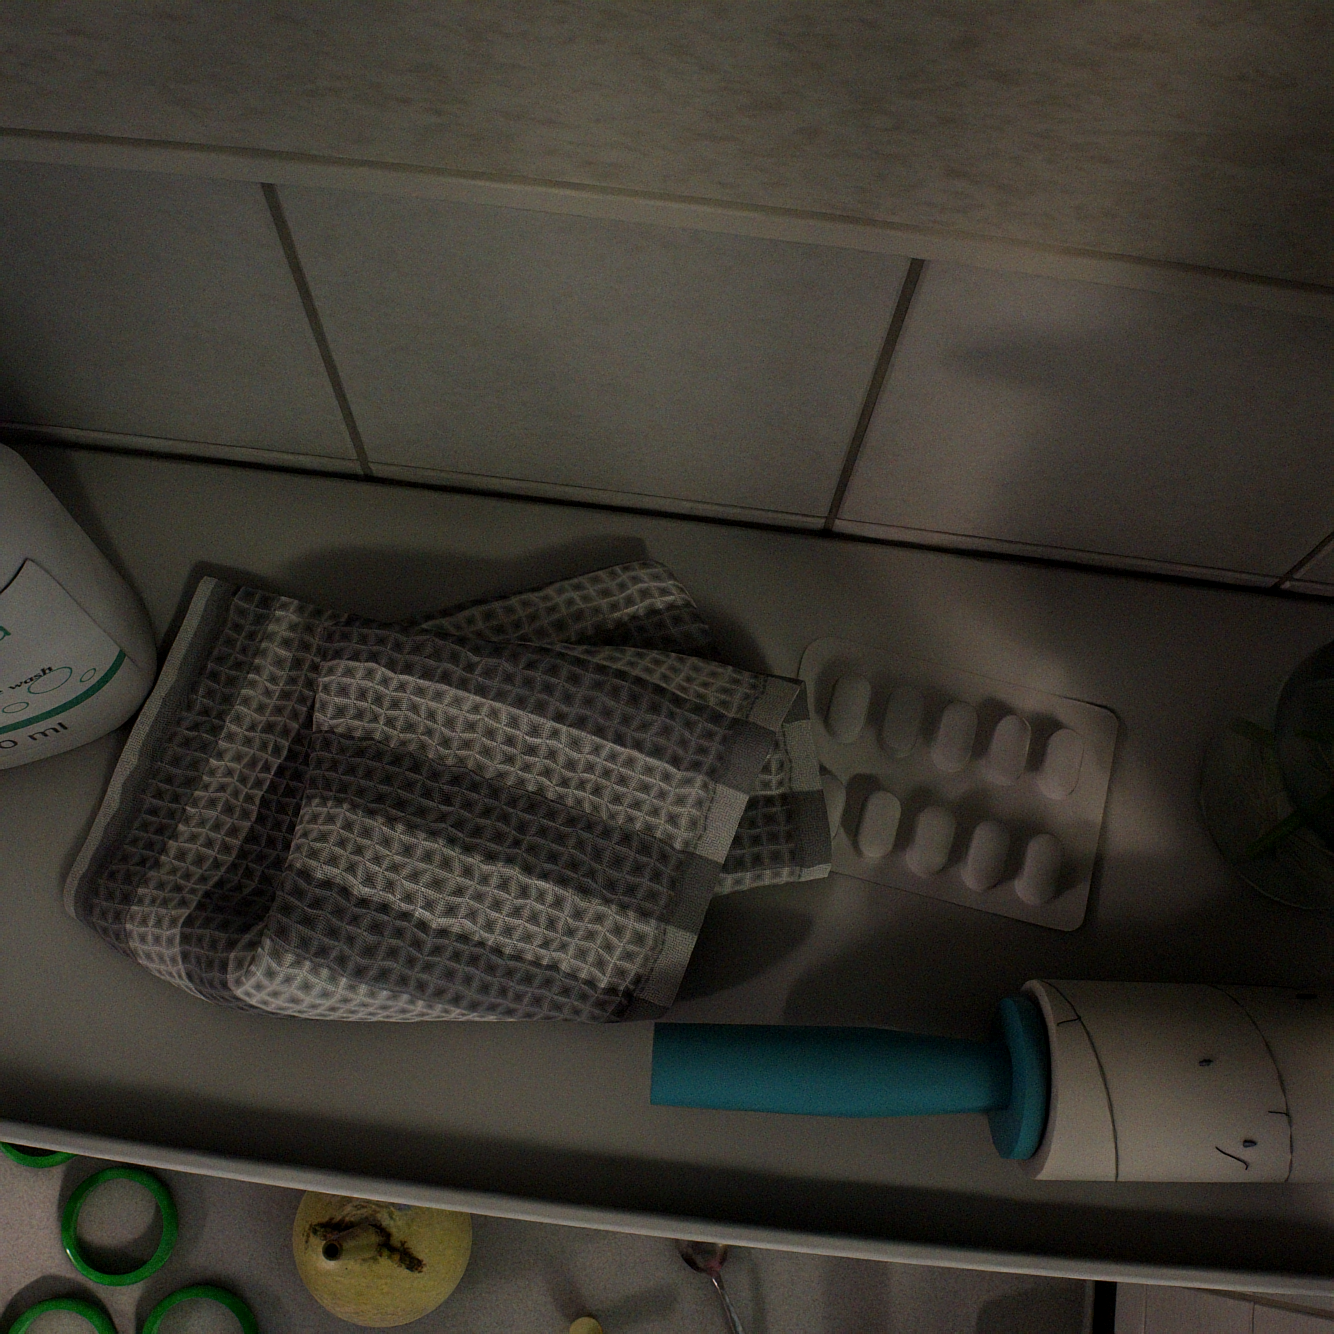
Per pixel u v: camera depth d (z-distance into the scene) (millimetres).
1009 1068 378
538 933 390
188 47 283
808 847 418
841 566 462
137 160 316
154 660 434
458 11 267
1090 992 380
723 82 278
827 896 427
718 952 420
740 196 312
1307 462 389
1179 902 431
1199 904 431
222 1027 406
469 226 333
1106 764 443
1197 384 360
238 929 386
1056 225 307
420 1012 391
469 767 399
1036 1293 840
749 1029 382
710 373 385
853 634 454
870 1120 406
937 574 463
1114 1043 365
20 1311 810
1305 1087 362
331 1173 382
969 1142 405
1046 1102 365
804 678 448
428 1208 773
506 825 393
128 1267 822
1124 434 388
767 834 416
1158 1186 403
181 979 394
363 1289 753
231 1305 807
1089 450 399
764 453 424
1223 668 456
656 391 397
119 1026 405
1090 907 429
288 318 381
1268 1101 361
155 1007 407
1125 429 386
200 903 396
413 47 278
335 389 420
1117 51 257
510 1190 395
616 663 408
